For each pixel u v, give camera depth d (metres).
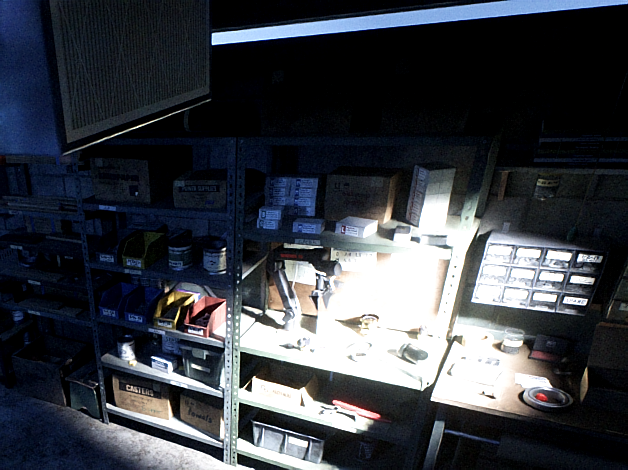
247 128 2.609
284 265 2.932
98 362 3.684
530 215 2.380
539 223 2.376
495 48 2.192
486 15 1.295
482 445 2.732
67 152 1.040
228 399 3.201
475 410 2.343
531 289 2.387
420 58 2.017
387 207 2.497
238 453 3.524
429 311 2.778
